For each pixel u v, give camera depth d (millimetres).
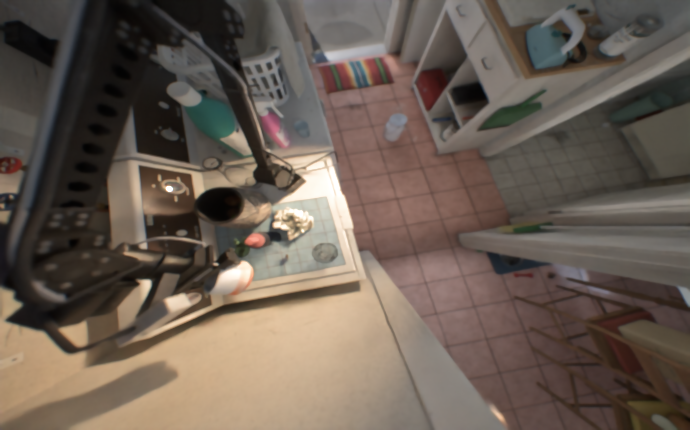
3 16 486
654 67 726
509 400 1349
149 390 336
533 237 969
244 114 343
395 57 1841
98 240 193
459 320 1438
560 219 1187
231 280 334
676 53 669
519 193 1605
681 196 913
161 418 273
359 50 1846
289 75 598
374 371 293
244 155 675
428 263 1510
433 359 281
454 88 1271
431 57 1454
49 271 161
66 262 169
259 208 563
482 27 922
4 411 346
